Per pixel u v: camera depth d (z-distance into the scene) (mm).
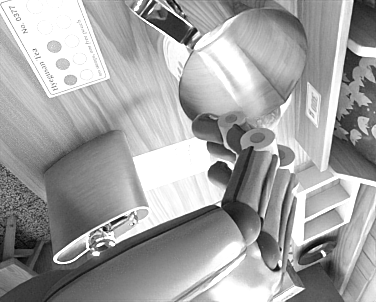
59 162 350
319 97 352
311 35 318
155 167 412
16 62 267
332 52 297
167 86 334
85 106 318
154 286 65
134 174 316
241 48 290
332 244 823
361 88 354
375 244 698
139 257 67
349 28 290
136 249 68
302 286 765
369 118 370
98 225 289
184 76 284
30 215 1770
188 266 67
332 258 920
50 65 277
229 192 79
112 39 281
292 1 315
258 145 89
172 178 439
